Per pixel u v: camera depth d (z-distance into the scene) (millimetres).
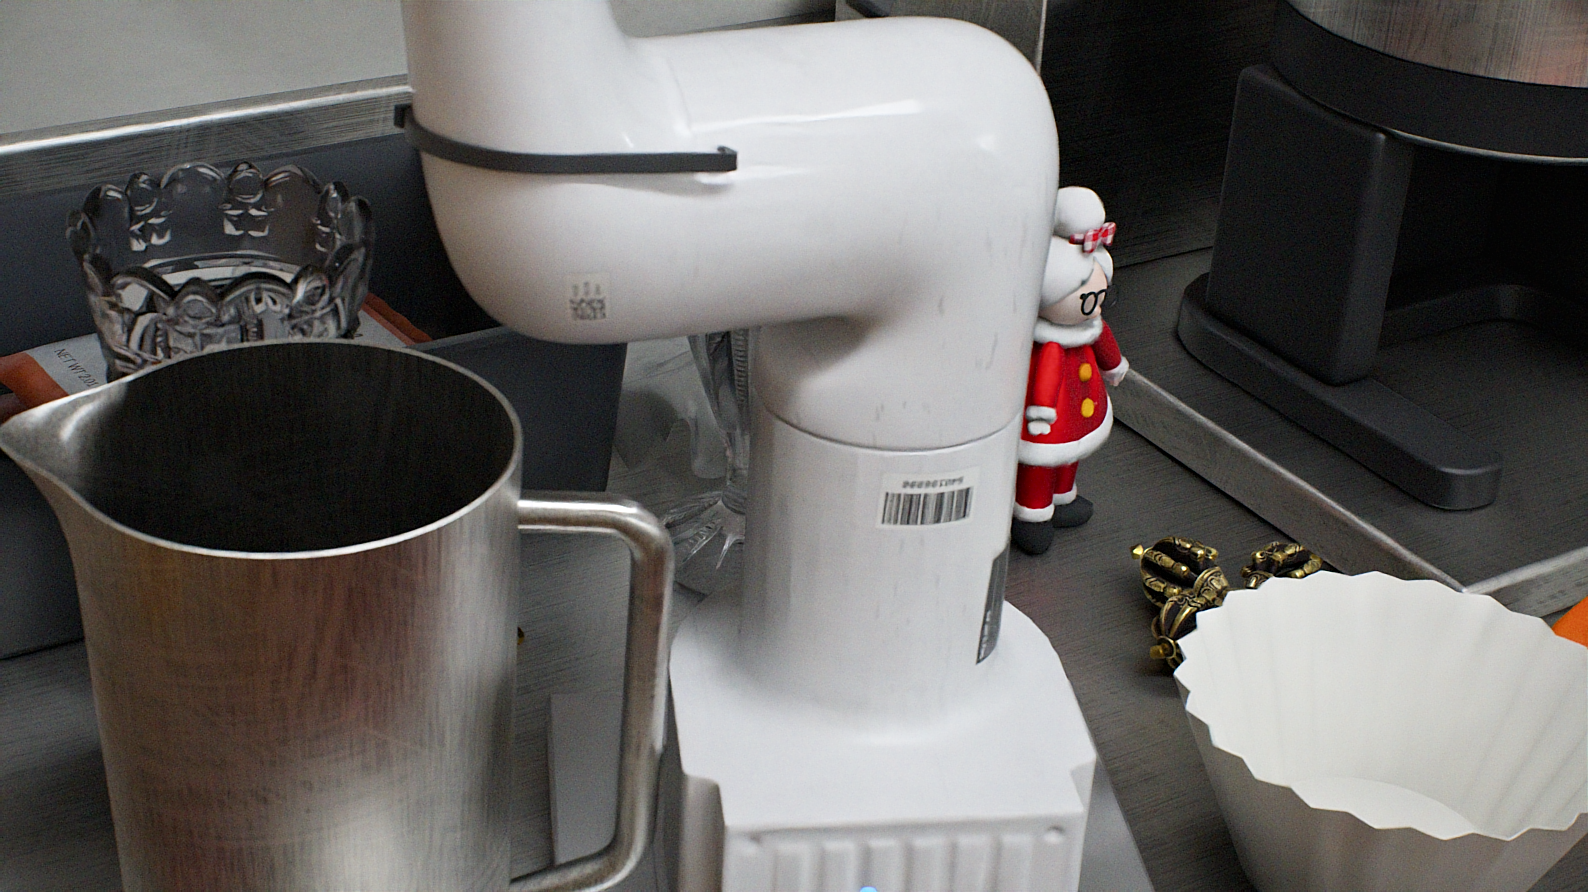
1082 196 918
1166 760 860
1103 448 1065
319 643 590
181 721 605
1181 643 802
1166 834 822
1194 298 1096
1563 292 1121
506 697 653
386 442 690
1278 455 1008
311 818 617
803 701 704
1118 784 845
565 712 835
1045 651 750
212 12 1112
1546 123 936
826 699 700
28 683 864
